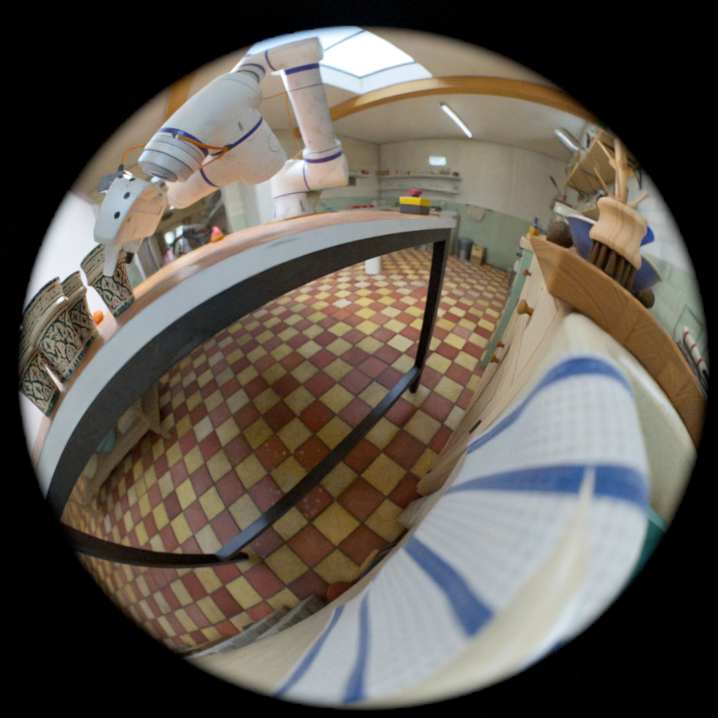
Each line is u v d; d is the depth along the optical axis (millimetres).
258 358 1335
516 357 284
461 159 1851
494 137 1039
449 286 2097
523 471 50
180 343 137
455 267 2672
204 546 453
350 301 1847
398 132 1713
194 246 4250
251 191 1498
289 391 1119
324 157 435
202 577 319
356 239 239
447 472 420
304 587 414
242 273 153
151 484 590
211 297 146
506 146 1123
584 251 127
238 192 1627
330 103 770
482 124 812
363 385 1133
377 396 1076
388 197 3377
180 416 970
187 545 421
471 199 2361
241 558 428
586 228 96
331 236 207
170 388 1148
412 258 2920
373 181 3065
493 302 1855
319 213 713
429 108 791
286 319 1682
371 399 1064
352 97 674
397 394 814
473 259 2886
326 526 623
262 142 127
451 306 1750
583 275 60
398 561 74
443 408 999
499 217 2253
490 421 245
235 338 1543
